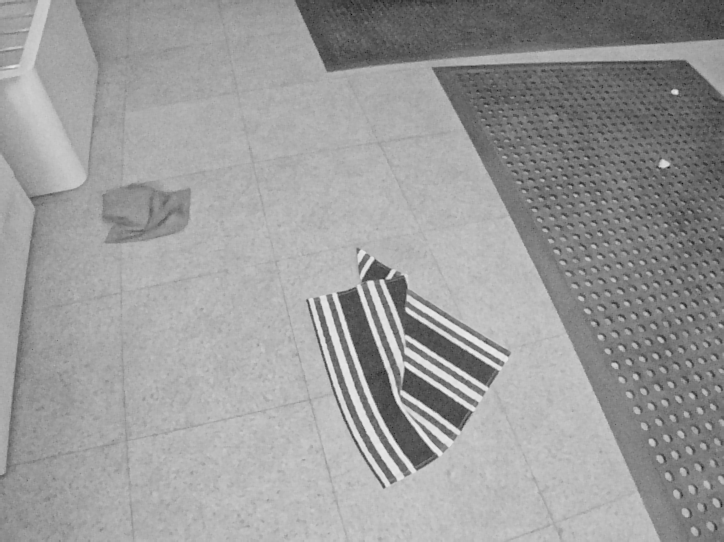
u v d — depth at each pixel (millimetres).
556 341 930
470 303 973
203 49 1482
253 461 780
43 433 784
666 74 1518
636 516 746
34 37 952
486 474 783
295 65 1437
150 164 1169
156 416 814
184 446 788
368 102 1339
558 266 1024
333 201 1116
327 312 946
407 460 790
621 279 1012
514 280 1010
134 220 1017
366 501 752
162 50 1477
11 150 983
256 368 875
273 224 1070
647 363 898
